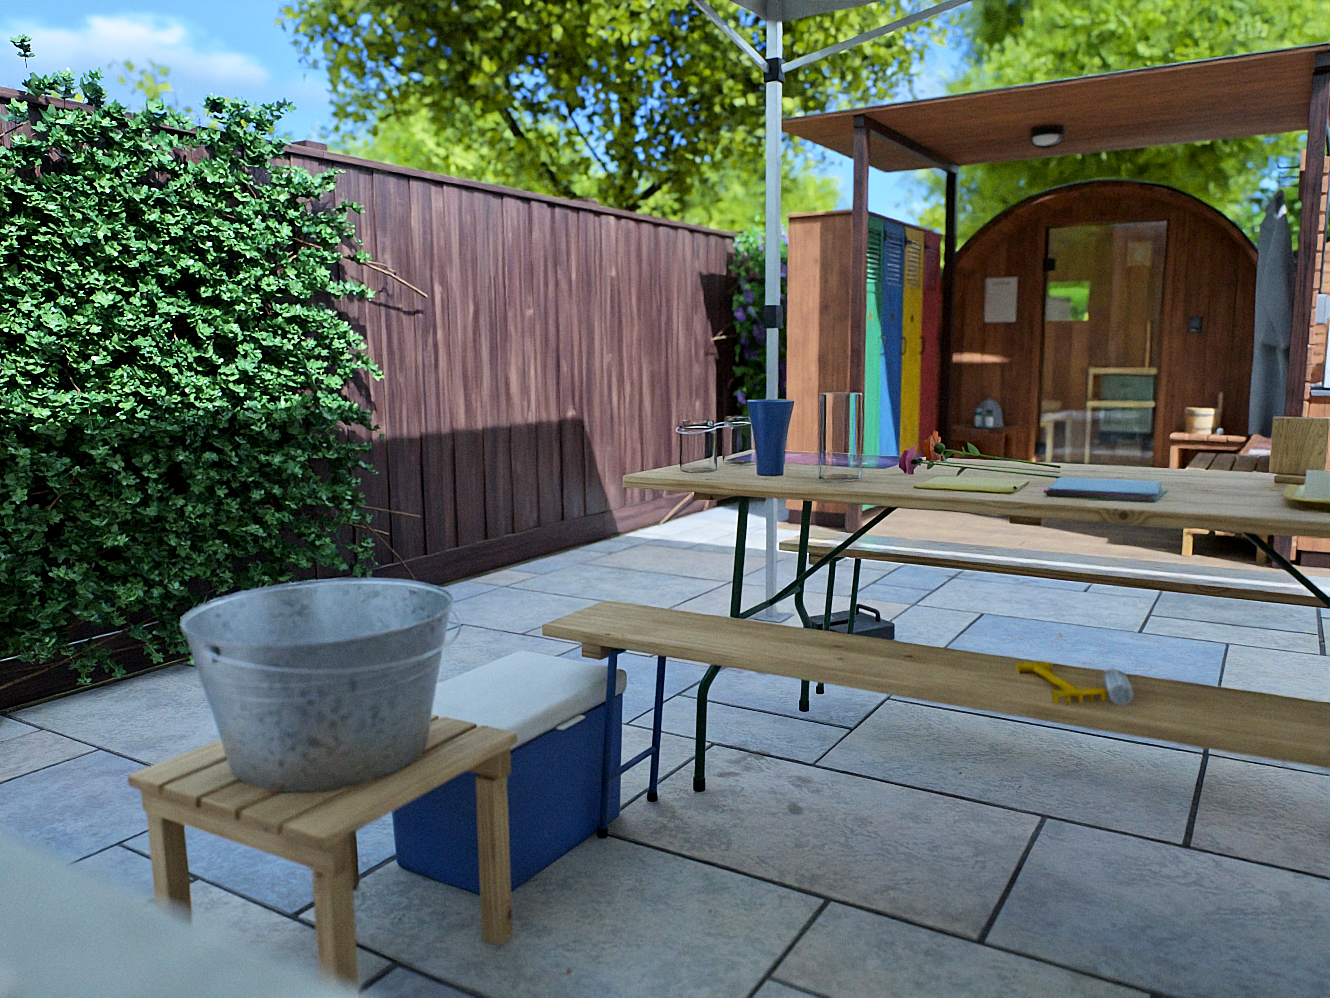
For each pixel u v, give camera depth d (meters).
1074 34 20.832
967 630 3.750
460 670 3.342
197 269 3.224
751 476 2.317
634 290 5.735
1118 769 2.508
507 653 3.525
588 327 5.386
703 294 6.418
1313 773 2.481
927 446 2.595
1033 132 5.706
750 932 1.826
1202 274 6.825
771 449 2.307
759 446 2.319
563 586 4.518
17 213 2.948
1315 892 1.938
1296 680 3.157
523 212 4.881
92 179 2.994
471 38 13.997
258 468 3.615
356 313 4.045
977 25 25.420
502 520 4.899
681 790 2.414
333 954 1.448
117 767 2.584
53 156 3.033
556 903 1.927
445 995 1.654
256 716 1.497
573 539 5.401
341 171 3.777
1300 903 1.901
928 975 1.694
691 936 1.815
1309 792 2.368
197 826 1.567
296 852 1.457
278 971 0.479
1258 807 2.295
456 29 13.651
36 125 2.975
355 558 4.137
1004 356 7.569
